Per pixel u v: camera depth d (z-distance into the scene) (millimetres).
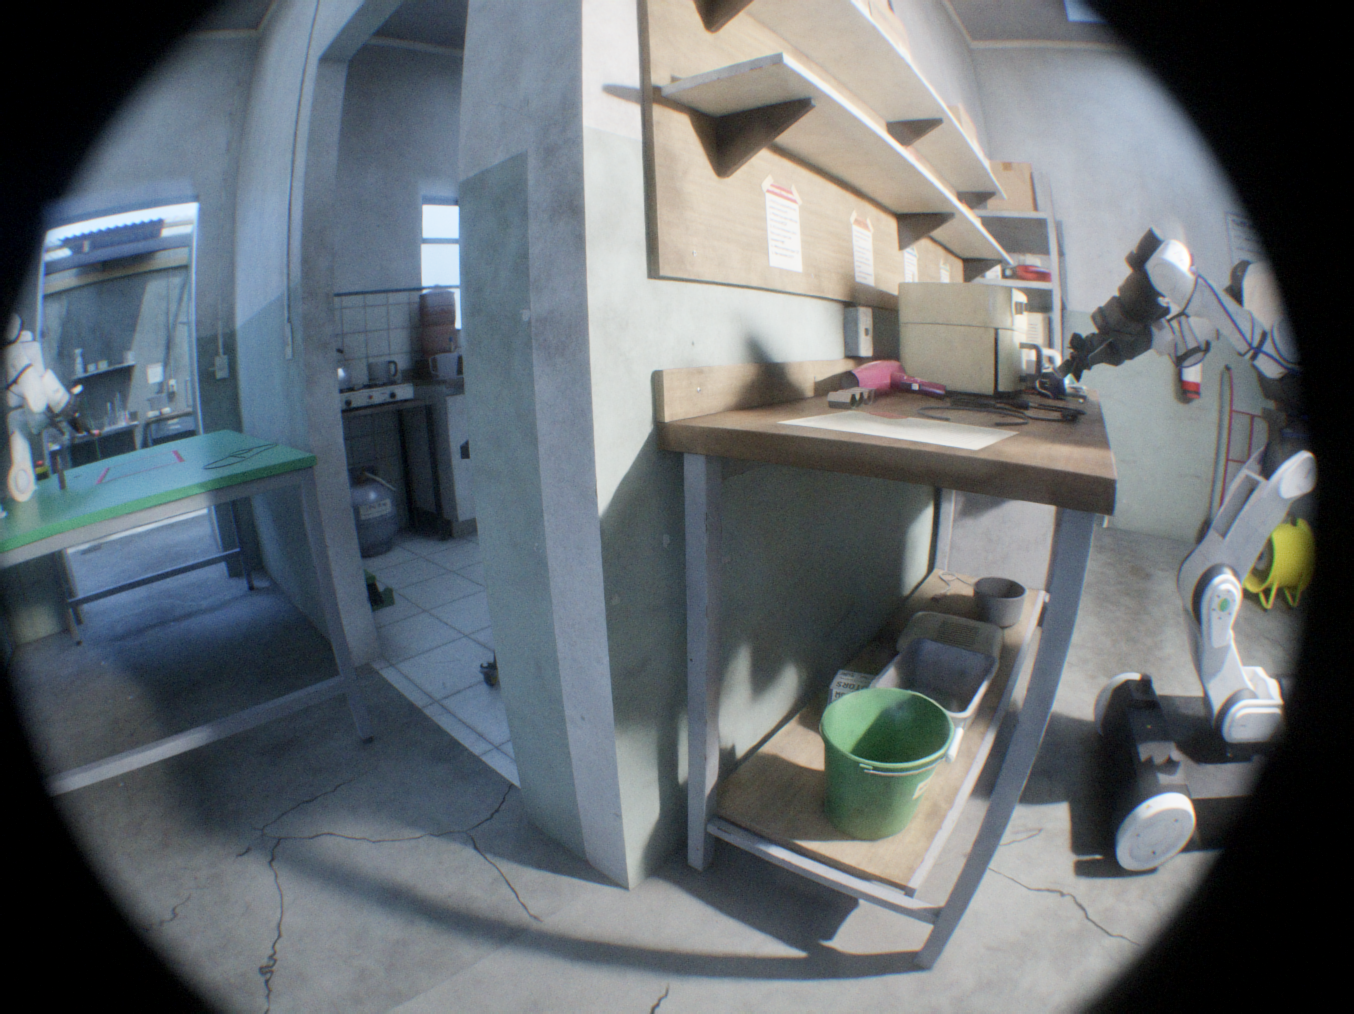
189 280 2785
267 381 1994
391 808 1222
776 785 1093
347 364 3051
